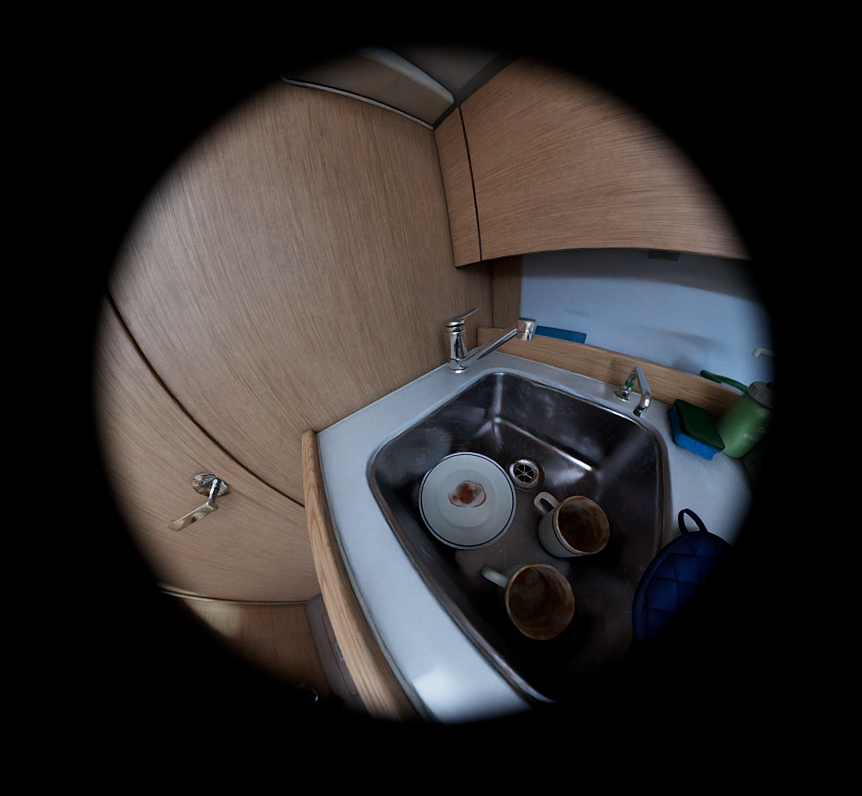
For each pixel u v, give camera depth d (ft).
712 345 0.349
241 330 0.499
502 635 0.227
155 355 0.251
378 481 0.667
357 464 0.685
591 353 0.850
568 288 0.998
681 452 0.330
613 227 0.367
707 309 0.326
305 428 0.841
